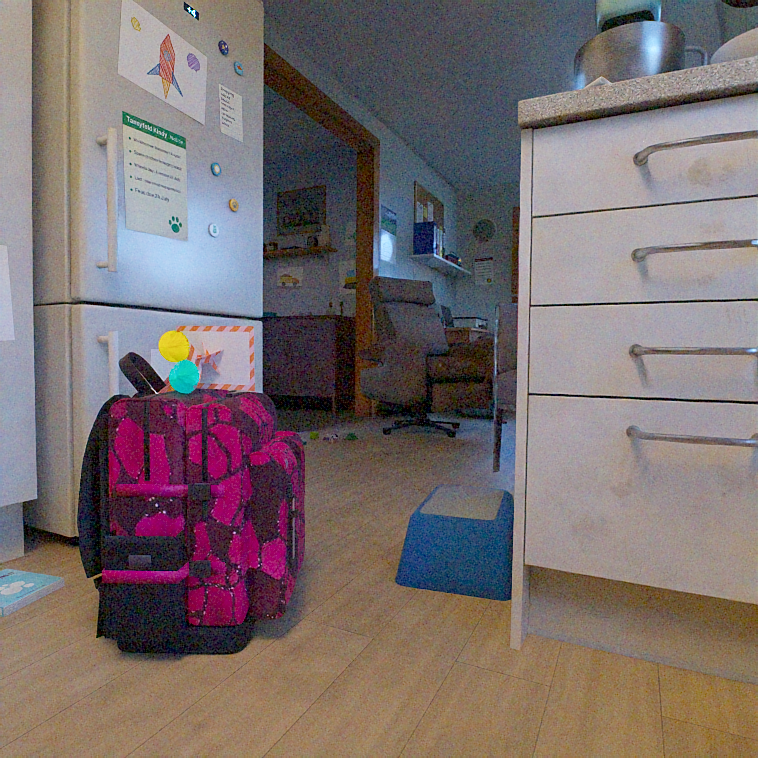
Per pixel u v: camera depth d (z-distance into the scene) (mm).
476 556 1080
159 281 1424
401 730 683
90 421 1251
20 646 862
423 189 4990
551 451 839
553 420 836
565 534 833
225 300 1658
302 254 4861
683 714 712
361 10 2825
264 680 786
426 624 957
